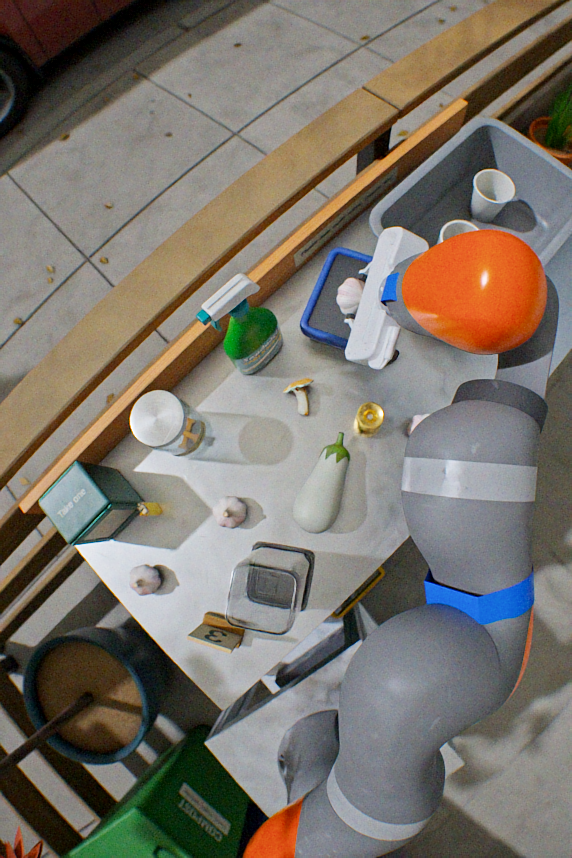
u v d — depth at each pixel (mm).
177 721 1526
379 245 654
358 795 411
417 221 908
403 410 842
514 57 1110
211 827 1019
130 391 799
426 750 365
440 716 356
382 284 606
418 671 365
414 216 884
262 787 843
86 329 830
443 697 357
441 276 436
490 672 379
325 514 743
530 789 1349
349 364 869
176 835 905
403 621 418
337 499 762
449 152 798
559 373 1681
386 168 854
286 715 877
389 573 1586
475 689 368
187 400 881
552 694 1428
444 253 440
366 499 815
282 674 1325
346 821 420
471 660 376
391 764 366
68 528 696
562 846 1268
